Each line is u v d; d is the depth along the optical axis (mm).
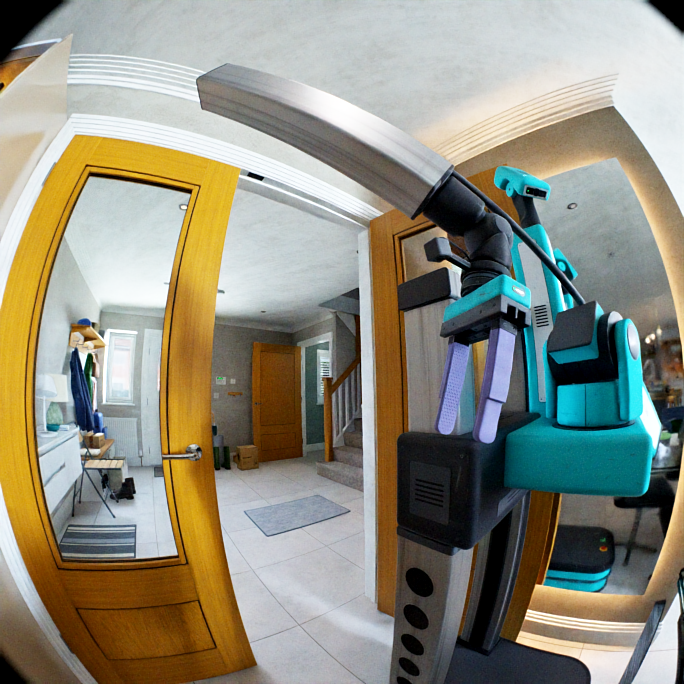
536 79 578
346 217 1249
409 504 388
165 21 260
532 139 841
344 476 3219
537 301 558
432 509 352
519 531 537
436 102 855
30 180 288
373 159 289
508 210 804
